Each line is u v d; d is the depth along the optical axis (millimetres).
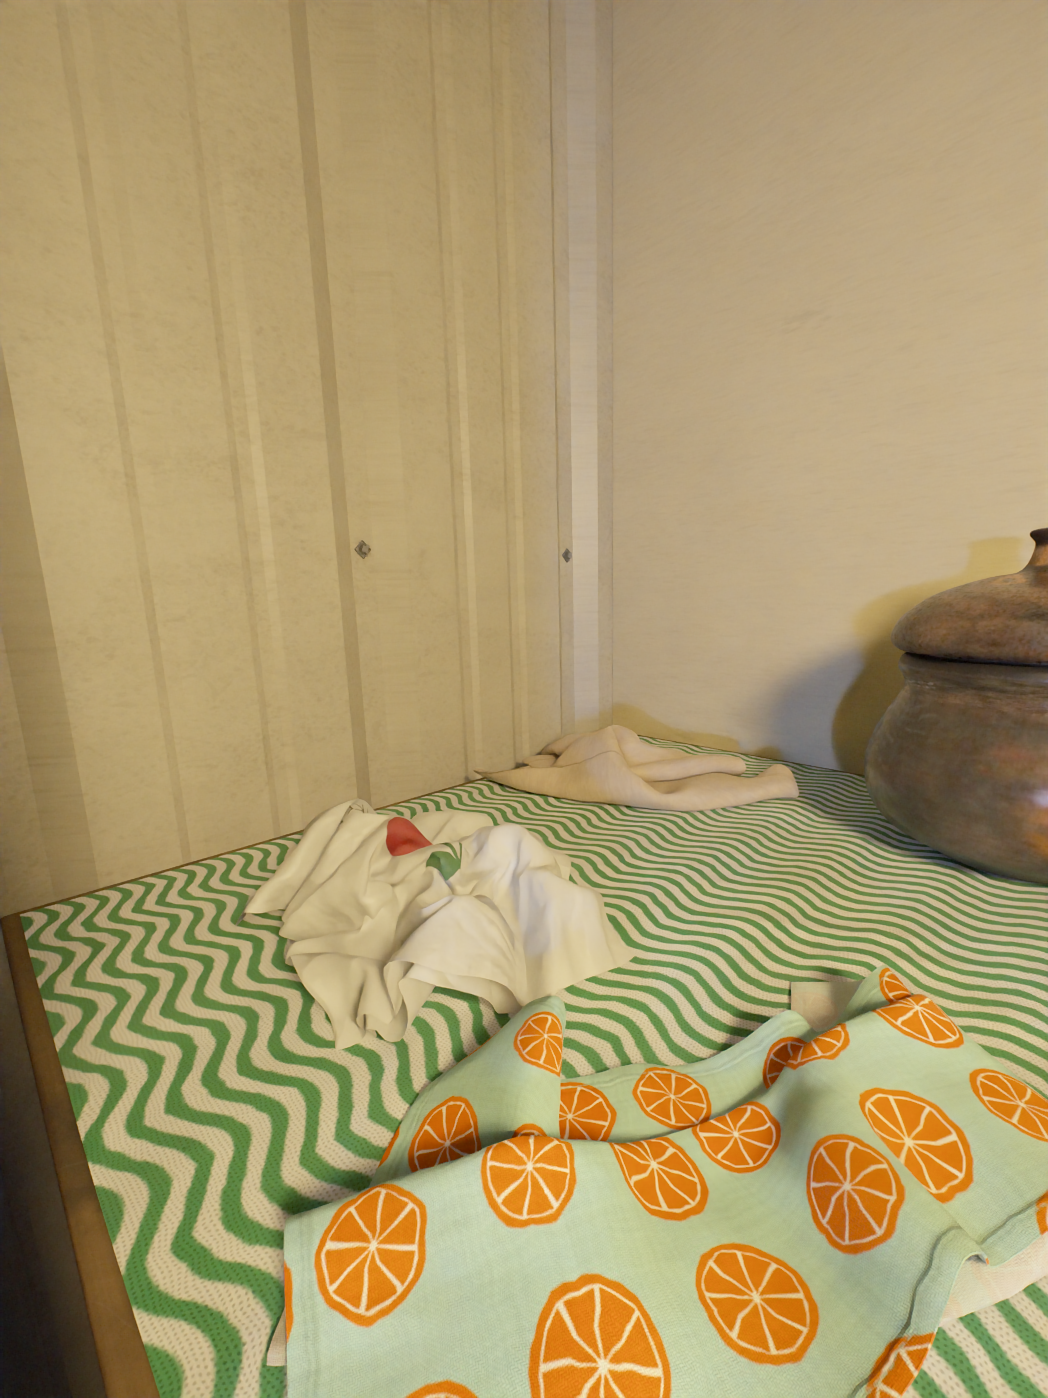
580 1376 150
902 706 456
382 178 572
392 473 623
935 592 595
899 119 558
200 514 502
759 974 327
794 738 718
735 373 701
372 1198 187
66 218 422
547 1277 167
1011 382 531
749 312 679
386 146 570
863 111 576
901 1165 187
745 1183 208
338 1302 168
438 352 634
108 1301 183
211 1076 267
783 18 611
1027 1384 158
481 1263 171
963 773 394
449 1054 276
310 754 593
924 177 552
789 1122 219
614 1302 163
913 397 583
